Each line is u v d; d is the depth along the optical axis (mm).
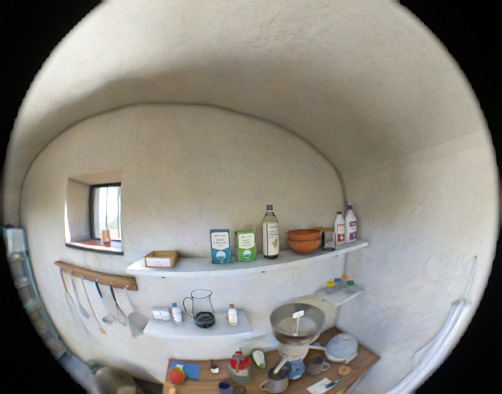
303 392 348
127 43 234
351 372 381
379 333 507
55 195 479
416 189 474
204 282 756
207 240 782
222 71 550
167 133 766
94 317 486
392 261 602
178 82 600
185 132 793
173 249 732
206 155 815
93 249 573
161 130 757
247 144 878
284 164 927
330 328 935
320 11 163
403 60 159
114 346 482
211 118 837
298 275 894
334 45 289
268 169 897
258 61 474
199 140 811
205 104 825
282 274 868
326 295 830
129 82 498
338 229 857
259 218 861
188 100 767
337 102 567
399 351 271
